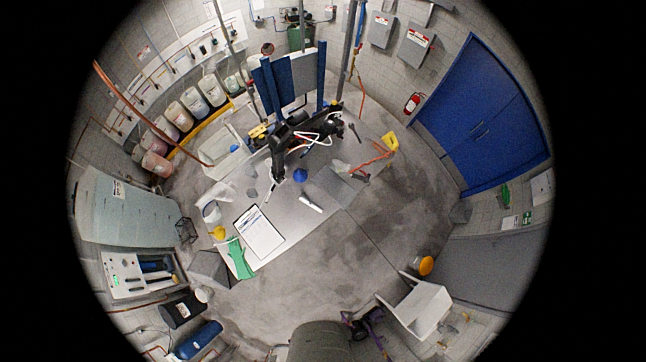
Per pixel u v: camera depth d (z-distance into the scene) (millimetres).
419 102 1539
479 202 1208
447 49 639
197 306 983
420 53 939
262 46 2030
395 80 1697
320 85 888
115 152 837
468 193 1483
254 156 936
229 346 790
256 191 900
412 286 1216
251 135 1314
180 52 1034
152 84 1016
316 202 873
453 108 1201
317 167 950
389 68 1617
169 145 2043
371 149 993
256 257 757
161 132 461
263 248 774
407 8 561
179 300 822
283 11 1498
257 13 1302
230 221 831
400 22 832
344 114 1107
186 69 1393
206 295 1105
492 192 926
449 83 1020
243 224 823
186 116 1898
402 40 984
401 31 948
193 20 700
